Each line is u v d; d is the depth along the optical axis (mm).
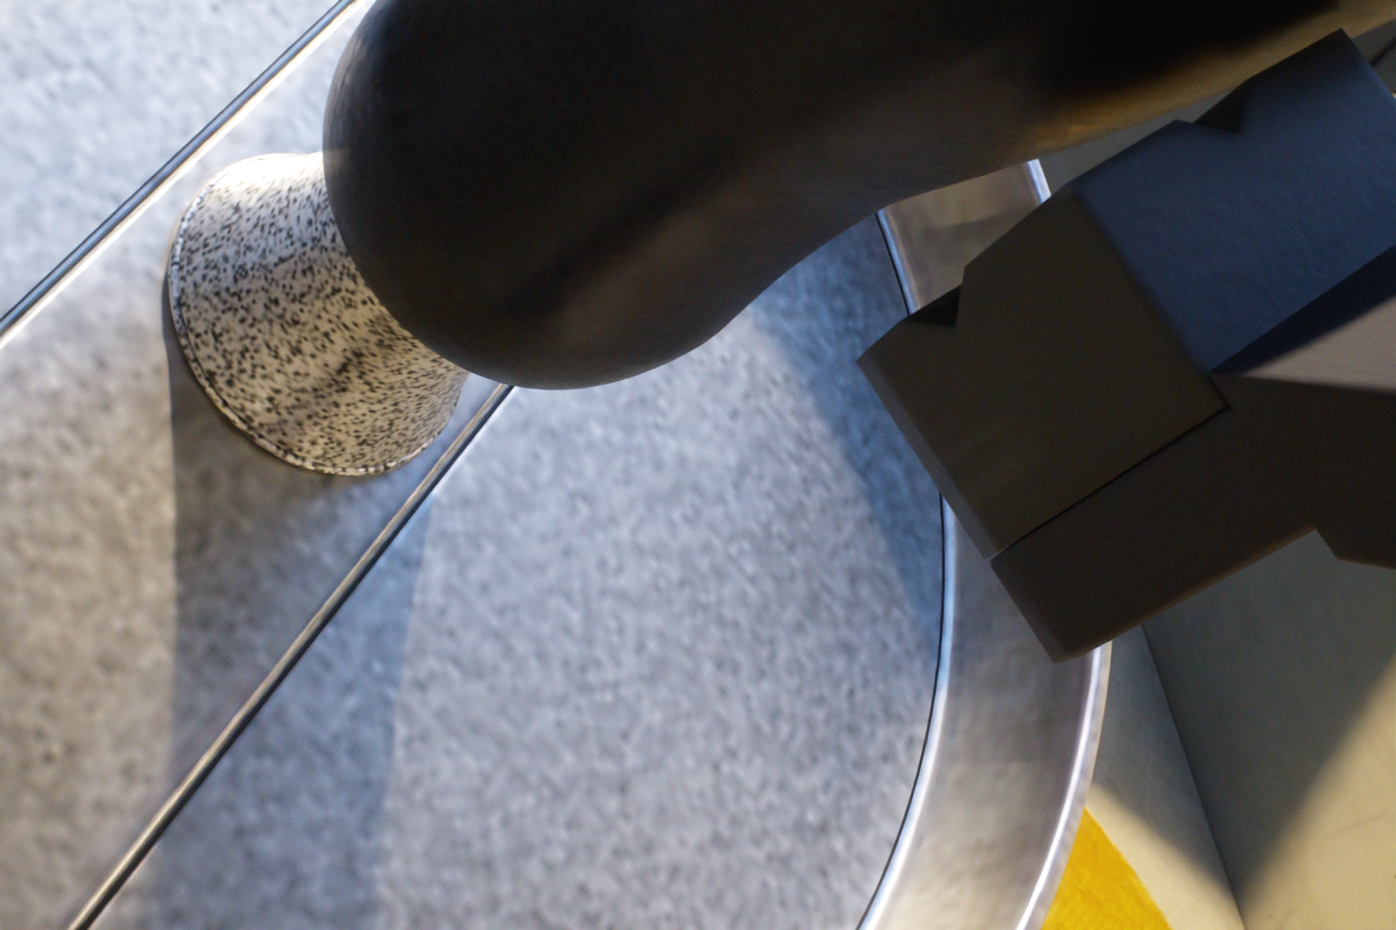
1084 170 692
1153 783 488
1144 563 83
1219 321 79
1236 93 85
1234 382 76
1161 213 80
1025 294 82
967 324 85
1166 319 78
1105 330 80
